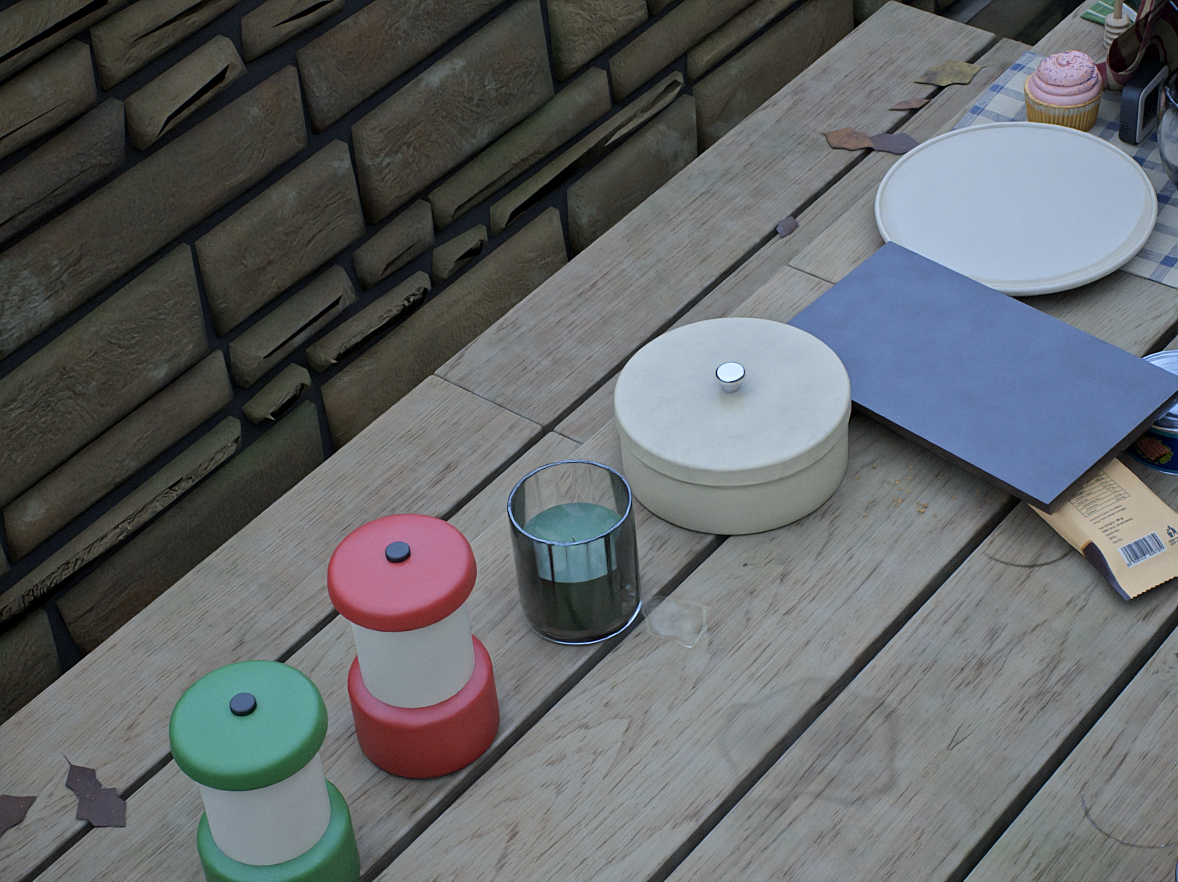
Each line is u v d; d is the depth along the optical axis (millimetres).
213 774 1383
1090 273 1846
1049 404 1697
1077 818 1489
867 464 1738
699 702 1584
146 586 2597
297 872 1441
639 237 2444
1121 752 1524
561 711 1589
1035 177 1949
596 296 2380
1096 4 2142
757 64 3154
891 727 1555
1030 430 1684
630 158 3003
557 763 1556
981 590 1637
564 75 2853
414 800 1544
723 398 1703
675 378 1724
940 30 2673
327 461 2234
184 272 2464
